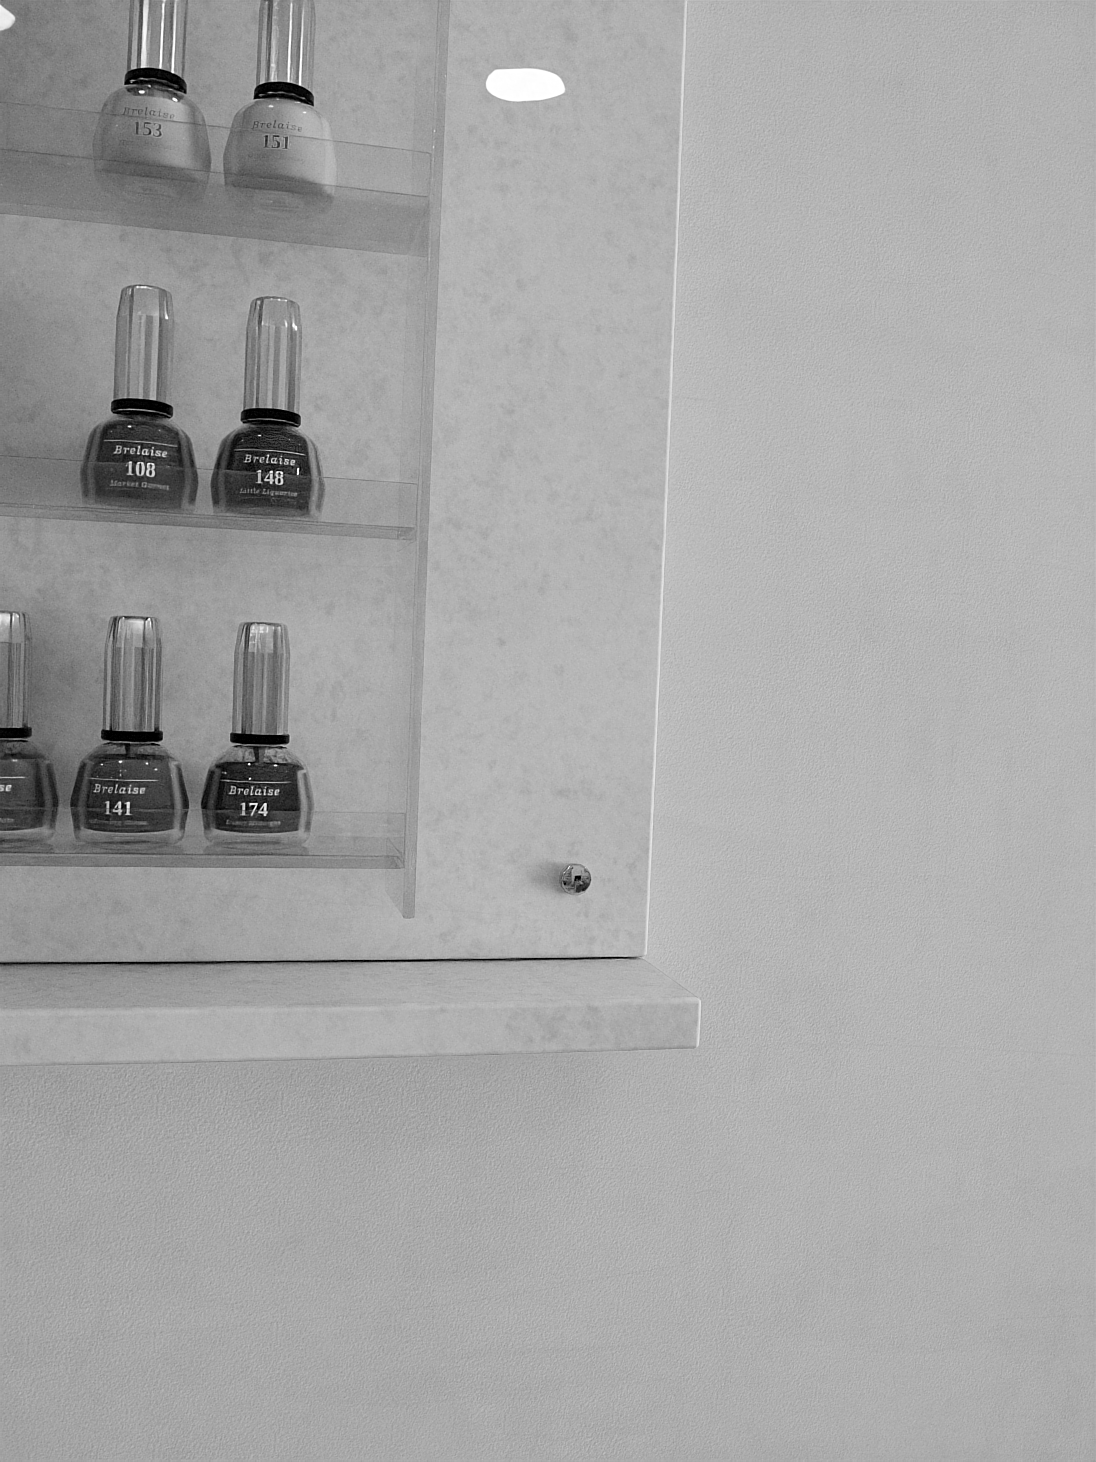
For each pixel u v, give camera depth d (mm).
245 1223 464
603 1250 498
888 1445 533
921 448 511
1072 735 534
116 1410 457
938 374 511
